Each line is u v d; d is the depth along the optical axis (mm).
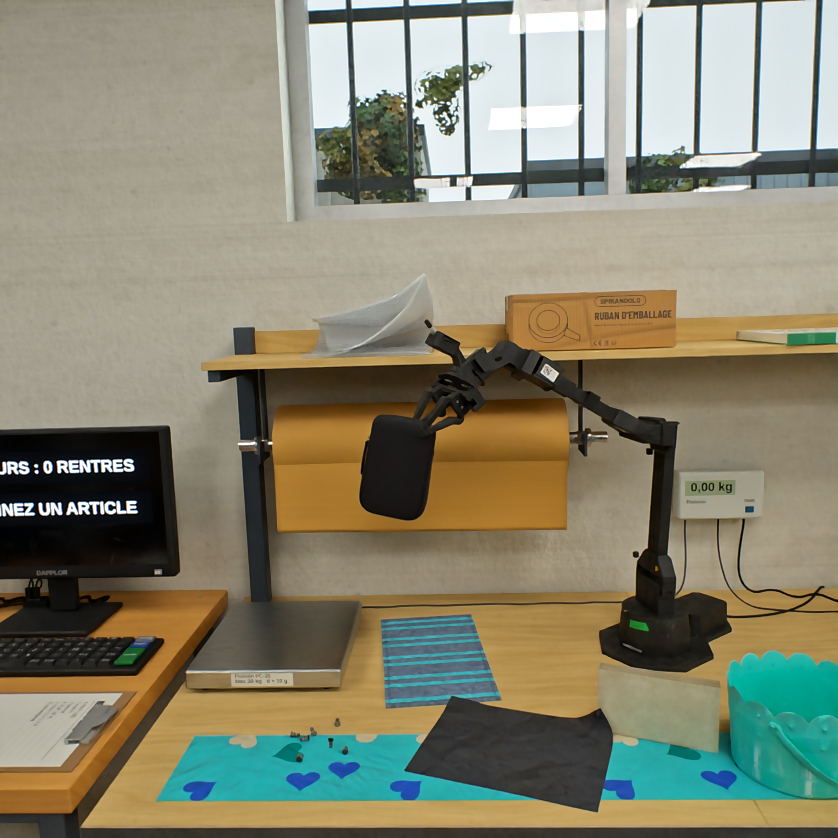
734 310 1659
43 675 1373
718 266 1647
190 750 1161
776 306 1654
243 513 1772
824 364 1668
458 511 1528
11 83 1652
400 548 1769
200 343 1718
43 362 1739
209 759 1136
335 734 1194
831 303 1649
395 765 1106
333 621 1520
